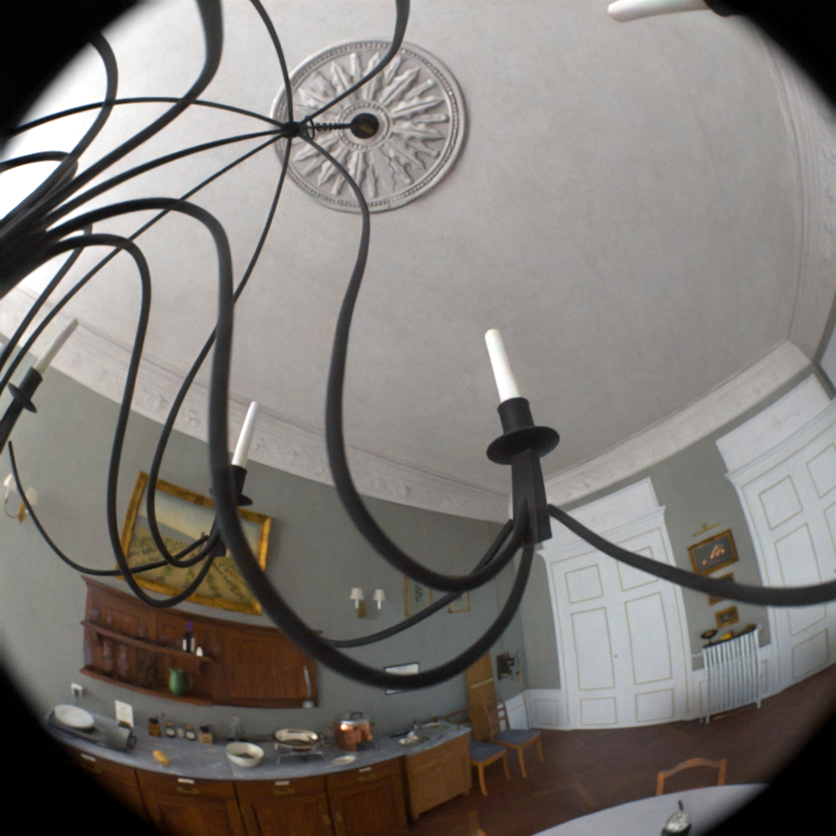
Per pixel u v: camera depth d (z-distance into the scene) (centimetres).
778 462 170.0
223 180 88.4
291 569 202.4
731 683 100.4
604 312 169.4
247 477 215.0
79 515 94.7
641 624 228.6
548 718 233.4
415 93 72.4
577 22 36.8
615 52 44.6
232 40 33.3
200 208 12.1
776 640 91.8
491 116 81.7
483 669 255.1
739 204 87.2
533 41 49.6
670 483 276.1
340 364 15.1
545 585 347.2
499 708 214.9
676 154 78.6
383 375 209.2
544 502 21.6
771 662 82.0
